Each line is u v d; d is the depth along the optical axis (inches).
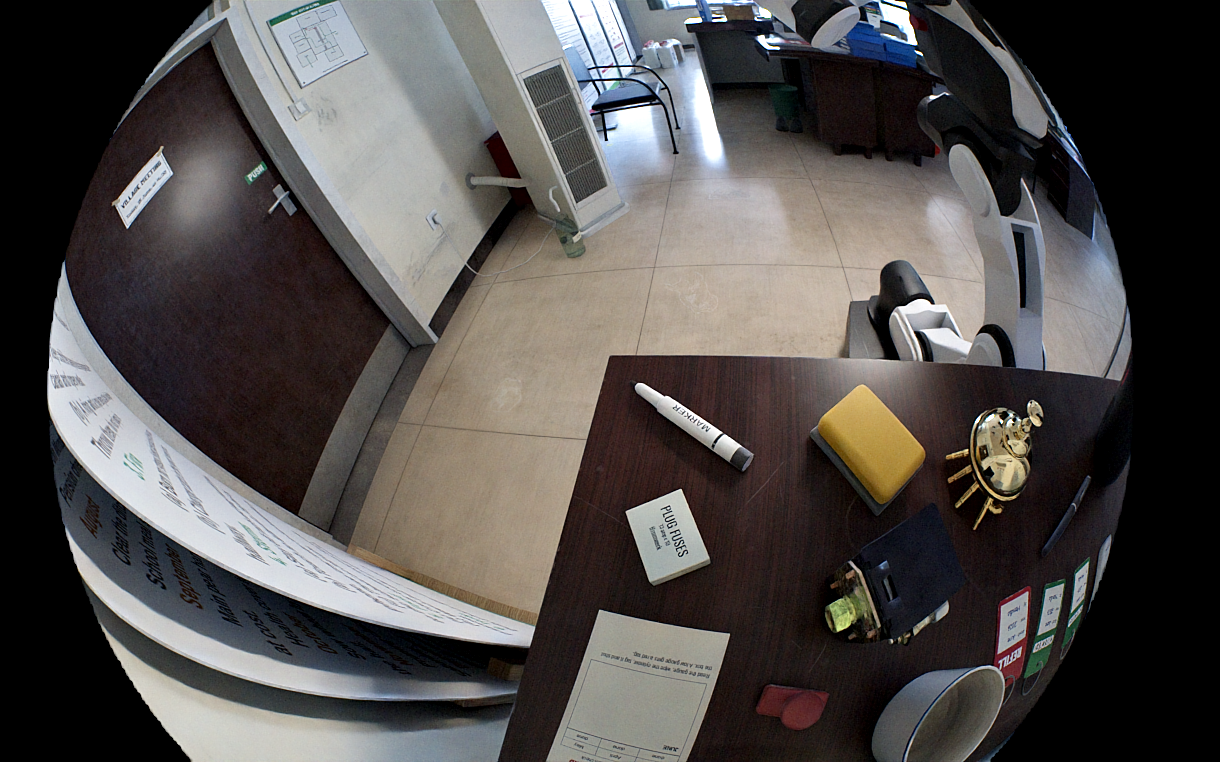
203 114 22.24
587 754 8.21
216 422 36.37
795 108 87.35
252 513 20.78
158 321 25.94
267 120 32.34
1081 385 6.68
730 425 13.34
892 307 34.13
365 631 19.07
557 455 50.88
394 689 11.21
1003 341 15.13
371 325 64.48
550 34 47.33
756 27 78.91
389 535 51.28
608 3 134.47
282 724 5.59
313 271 51.42
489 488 51.06
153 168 17.52
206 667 5.14
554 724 9.12
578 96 58.20
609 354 57.69
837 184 66.53
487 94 60.36
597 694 9.44
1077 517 4.61
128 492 3.78
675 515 11.48
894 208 57.90
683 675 9.15
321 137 41.36
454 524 49.41
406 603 19.03
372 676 11.56
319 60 34.25
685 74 150.15
